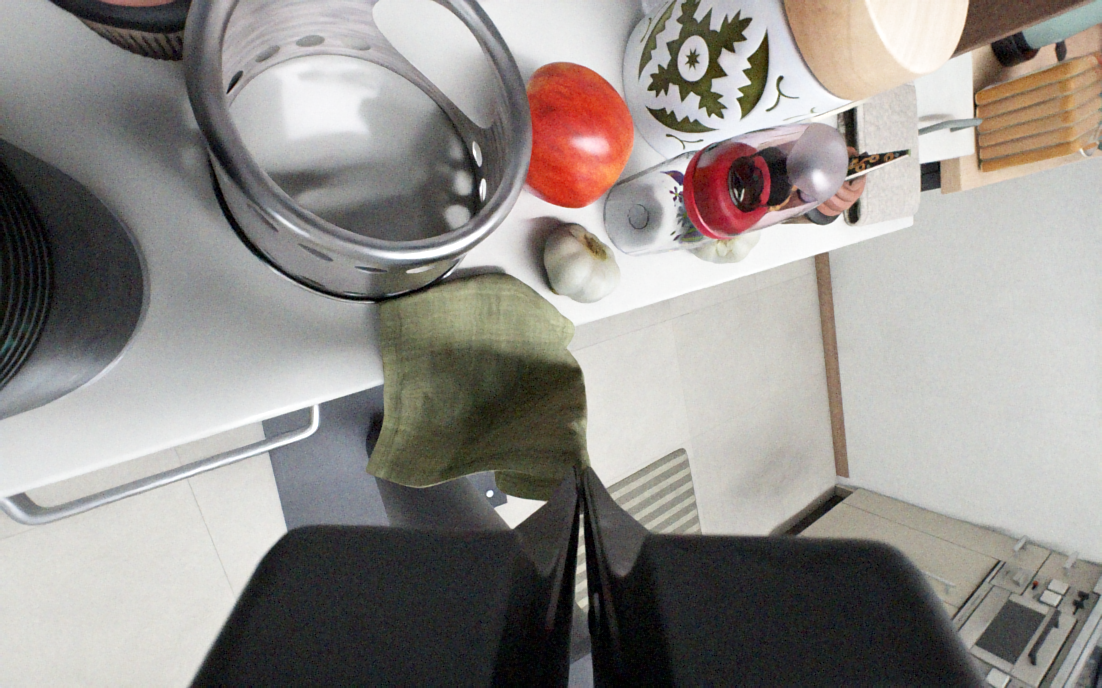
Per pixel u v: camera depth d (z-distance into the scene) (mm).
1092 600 1259
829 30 182
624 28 279
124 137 172
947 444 1639
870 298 1731
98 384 173
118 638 863
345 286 183
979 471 1576
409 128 222
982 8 376
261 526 966
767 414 1786
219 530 930
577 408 193
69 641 829
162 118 177
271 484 970
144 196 176
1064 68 528
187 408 186
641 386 1459
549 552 73
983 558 1479
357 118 210
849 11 173
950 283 1501
